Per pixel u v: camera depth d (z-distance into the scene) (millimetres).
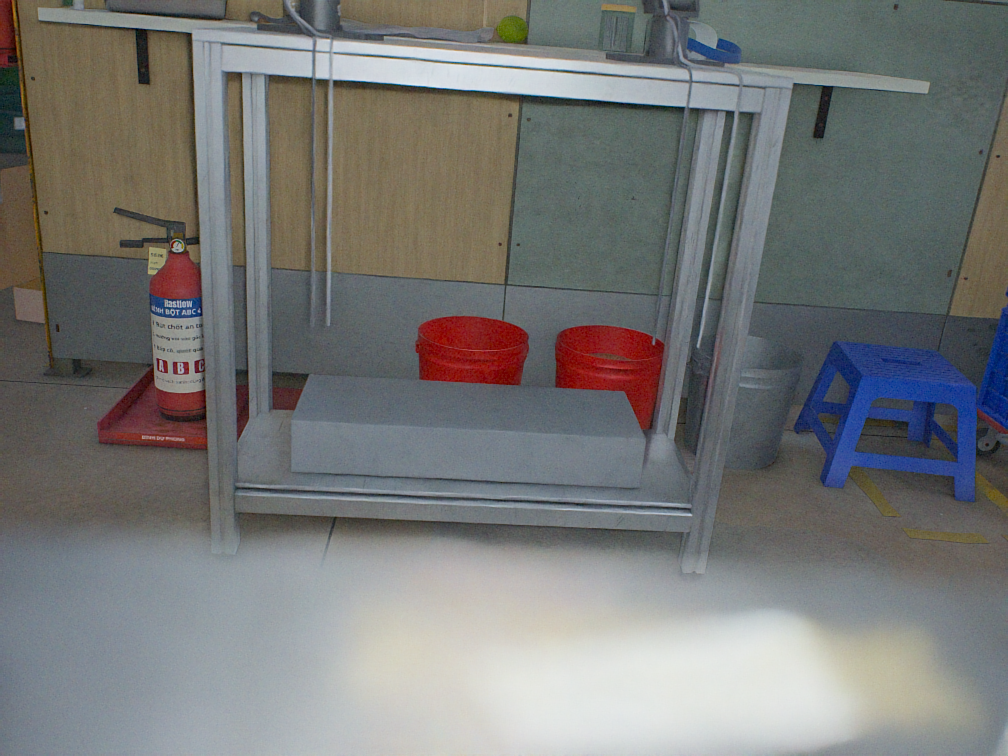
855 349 2239
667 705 176
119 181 2195
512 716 170
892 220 2278
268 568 210
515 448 1657
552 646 192
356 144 2179
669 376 1902
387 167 2200
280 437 1784
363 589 205
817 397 2378
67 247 2248
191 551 214
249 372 1853
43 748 155
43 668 173
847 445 2098
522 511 1627
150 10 1817
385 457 1651
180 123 2152
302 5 1467
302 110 2149
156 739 159
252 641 186
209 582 203
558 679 180
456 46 1538
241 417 2190
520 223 2257
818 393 2372
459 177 2213
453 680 179
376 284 2302
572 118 2171
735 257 1487
